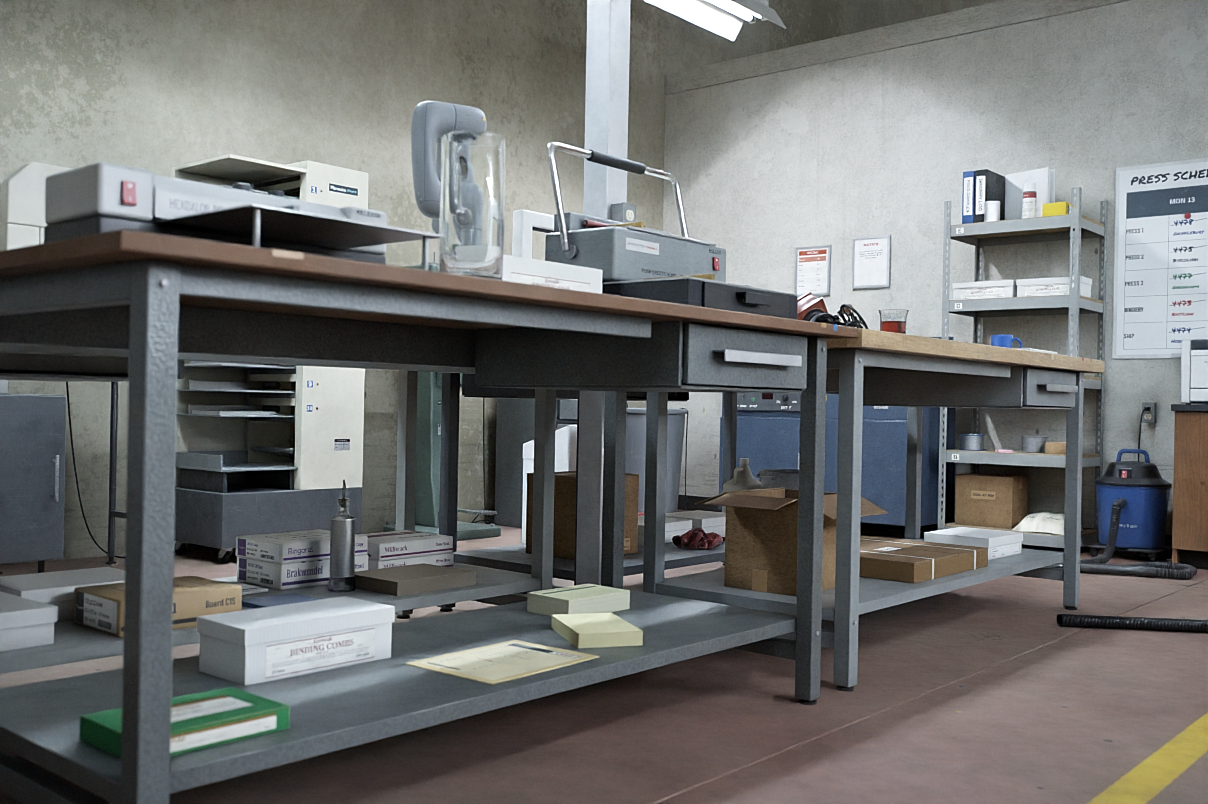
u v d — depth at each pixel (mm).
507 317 1944
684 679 2947
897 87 6830
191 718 1660
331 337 2416
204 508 4865
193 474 4984
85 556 4936
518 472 6479
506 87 6804
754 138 7487
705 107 7748
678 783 2131
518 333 2609
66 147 4848
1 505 4011
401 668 2147
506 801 2016
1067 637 3604
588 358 2469
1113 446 6003
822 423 2727
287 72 5662
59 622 2517
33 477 4092
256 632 2005
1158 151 5878
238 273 1556
